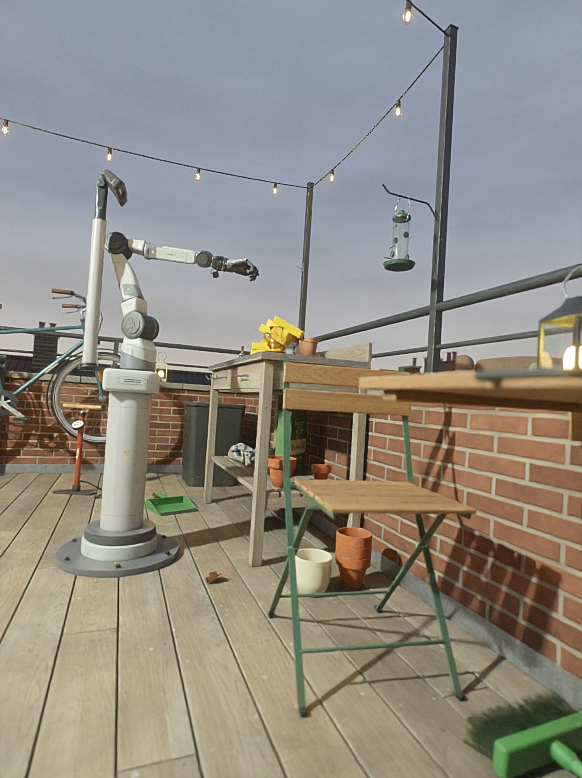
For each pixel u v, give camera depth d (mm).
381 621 1371
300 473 2305
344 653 1187
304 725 910
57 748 813
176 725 888
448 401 799
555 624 1081
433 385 633
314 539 2153
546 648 1099
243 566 1749
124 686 995
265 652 1163
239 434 3318
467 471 1386
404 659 1173
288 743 859
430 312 1843
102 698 952
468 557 1358
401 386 705
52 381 3402
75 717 892
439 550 1479
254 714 933
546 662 1095
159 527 2190
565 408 909
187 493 2998
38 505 2484
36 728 858
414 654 1198
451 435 1463
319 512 2358
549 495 1119
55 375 3388
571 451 1073
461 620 1365
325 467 1949
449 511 966
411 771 811
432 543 1514
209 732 875
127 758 801
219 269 1878
